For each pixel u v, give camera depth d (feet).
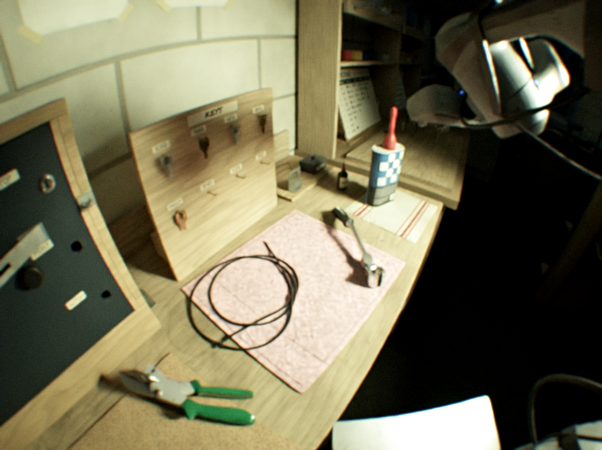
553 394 2.886
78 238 0.851
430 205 2.523
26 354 0.649
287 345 1.389
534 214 7.675
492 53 0.687
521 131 0.795
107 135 1.473
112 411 0.920
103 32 1.087
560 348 3.608
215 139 1.598
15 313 0.606
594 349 3.311
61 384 0.816
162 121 1.229
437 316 4.787
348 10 2.238
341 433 1.440
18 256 0.569
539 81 0.692
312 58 2.701
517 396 3.097
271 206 2.397
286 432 1.002
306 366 1.288
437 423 1.414
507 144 8.042
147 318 1.315
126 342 1.202
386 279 1.769
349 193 2.662
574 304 4.037
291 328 1.478
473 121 1.472
